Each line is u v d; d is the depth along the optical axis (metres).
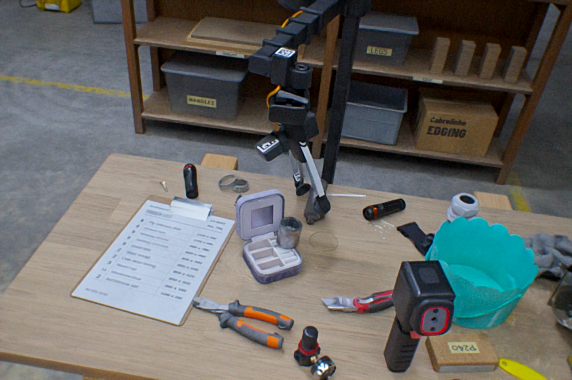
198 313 0.943
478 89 2.677
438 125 2.486
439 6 2.463
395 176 2.584
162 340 0.891
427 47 2.587
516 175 2.673
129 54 2.459
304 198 1.240
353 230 1.160
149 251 1.053
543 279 1.079
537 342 0.946
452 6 2.455
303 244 1.111
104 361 0.850
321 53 2.451
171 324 0.917
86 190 1.203
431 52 2.566
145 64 3.412
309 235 1.135
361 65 2.372
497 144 2.711
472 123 2.467
